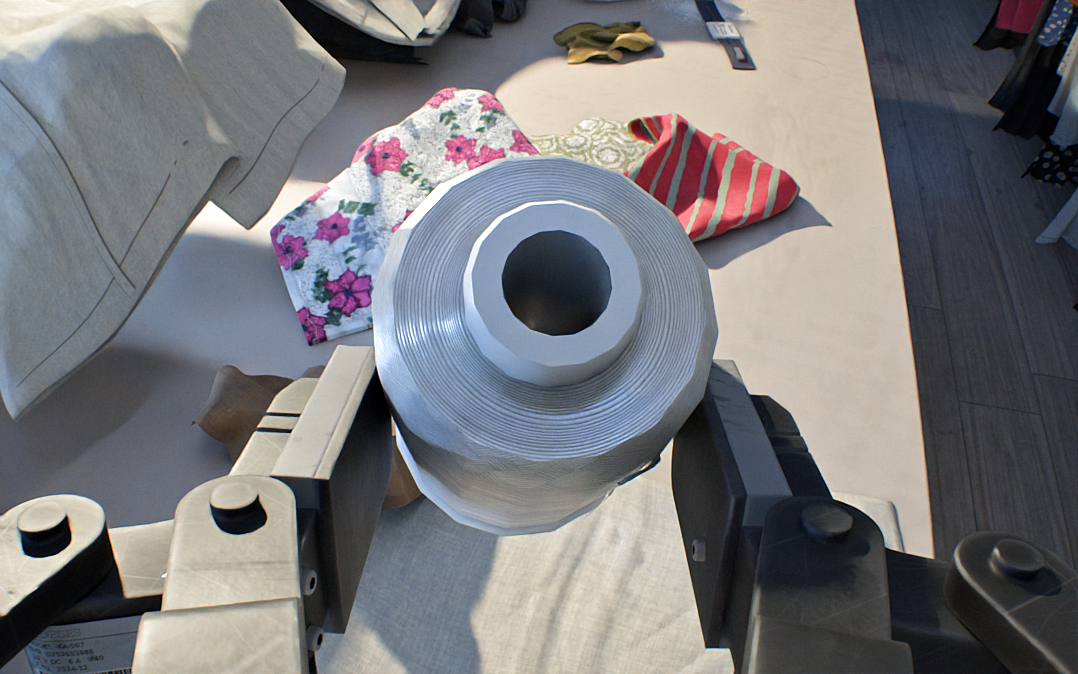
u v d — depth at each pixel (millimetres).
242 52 613
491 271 91
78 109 484
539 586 448
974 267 1991
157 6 590
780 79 888
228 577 73
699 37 967
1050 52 2126
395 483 445
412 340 96
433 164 659
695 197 692
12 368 450
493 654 419
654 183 693
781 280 636
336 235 636
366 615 436
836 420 532
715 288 630
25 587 70
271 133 596
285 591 72
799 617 70
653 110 833
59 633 76
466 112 670
